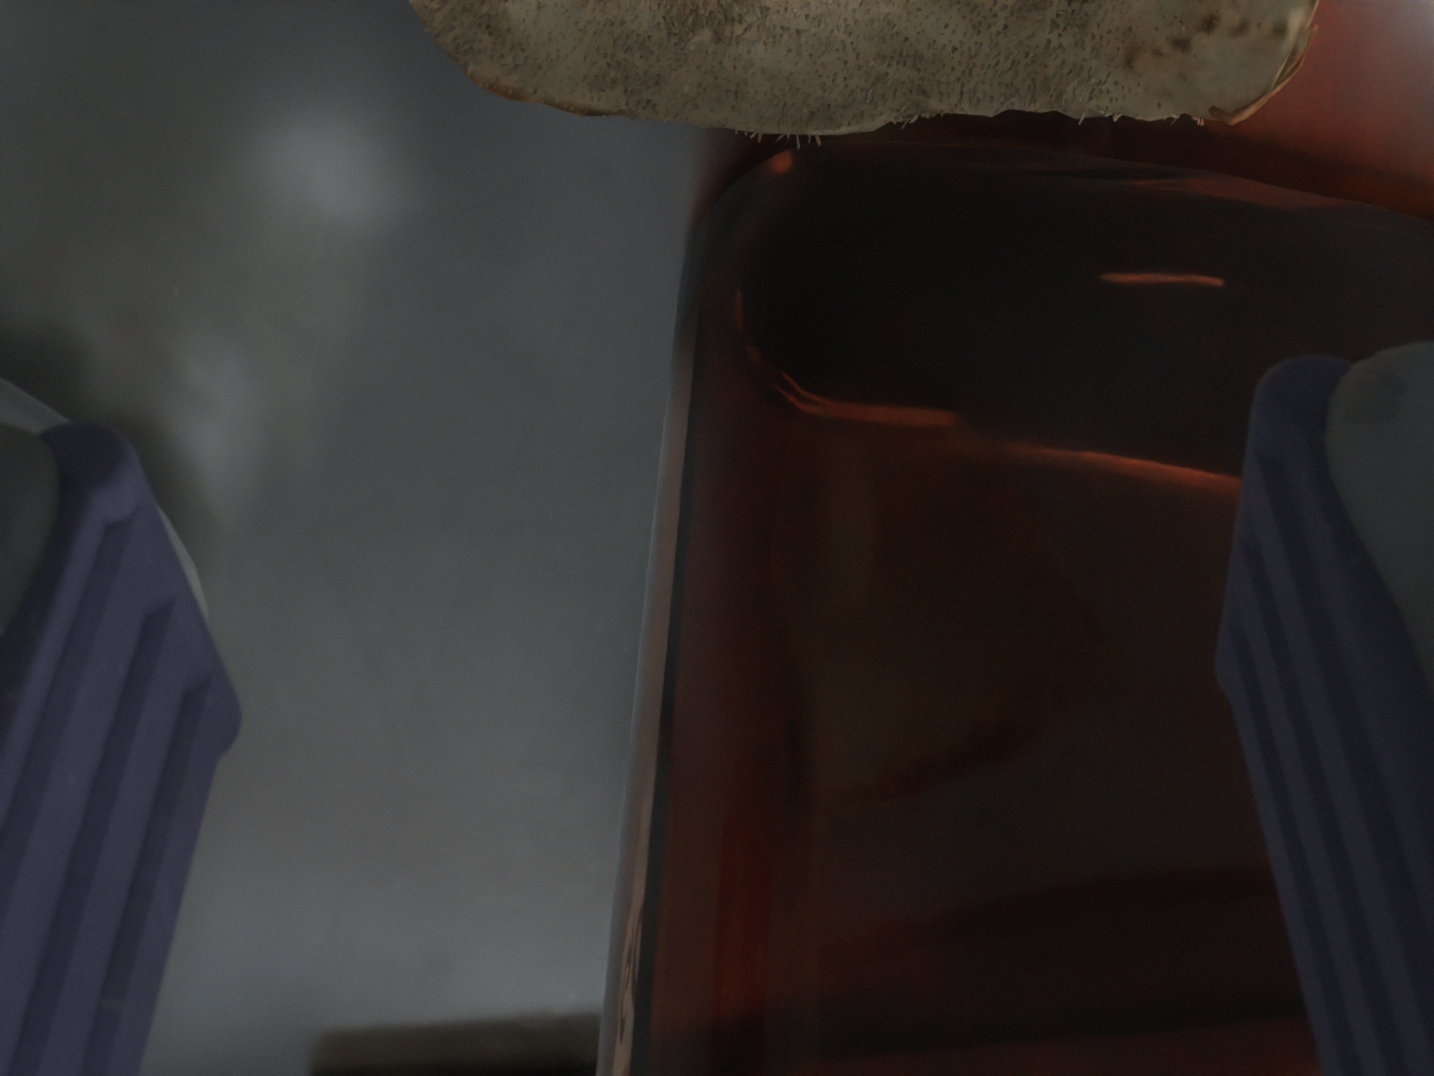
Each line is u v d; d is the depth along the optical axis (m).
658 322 0.194
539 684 0.230
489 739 0.237
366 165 0.181
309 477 0.207
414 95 0.176
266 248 0.187
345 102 0.176
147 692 0.061
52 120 0.176
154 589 0.063
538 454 0.206
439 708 0.233
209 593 0.219
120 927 0.059
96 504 0.059
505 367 0.197
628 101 0.150
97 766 0.058
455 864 0.255
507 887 0.259
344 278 0.189
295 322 0.193
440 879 0.257
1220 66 0.135
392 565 0.216
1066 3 0.144
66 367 0.196
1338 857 0.056
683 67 0.149
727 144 0.180
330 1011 0.280
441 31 0.144
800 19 0.146
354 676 0.229
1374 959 0.053
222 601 0.220
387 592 0.219
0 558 0.056
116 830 0.058
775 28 0.145
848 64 0.151
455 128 0.178
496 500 0.210
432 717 0.234
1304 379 0.062
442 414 0.202
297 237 0.186
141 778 0.060
